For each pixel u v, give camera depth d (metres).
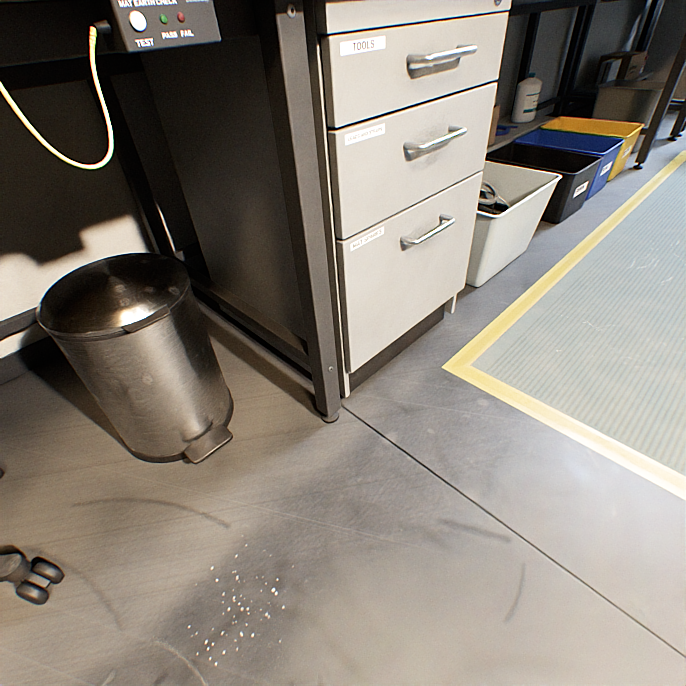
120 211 1.094
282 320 0.948
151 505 0.776
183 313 0.708
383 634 0.595
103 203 1.057
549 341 1.058
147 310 0.642
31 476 0.844
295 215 0.590
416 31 0.567
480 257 1.187
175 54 0.717
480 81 0.723
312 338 0.745
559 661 0.558
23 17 0.330
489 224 1.098
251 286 0.977
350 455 0.833
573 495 0.738
